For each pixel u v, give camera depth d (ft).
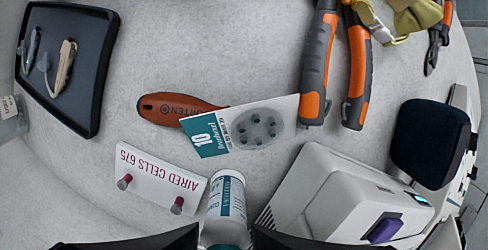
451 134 0.240
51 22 0.287
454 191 0.394
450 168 0.247
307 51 0.360
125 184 0.418
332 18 0.325
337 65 0.434
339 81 0.448
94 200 0.539
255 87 0.442
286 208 0.403
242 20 0.389
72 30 0.323
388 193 0.275
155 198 0.495
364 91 0.367
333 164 0.330
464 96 0.365
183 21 0.379
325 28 0.332
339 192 0.263
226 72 0.427
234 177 0.474
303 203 0.353
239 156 0.498
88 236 0.404
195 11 0.374
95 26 0.336
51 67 0.344
